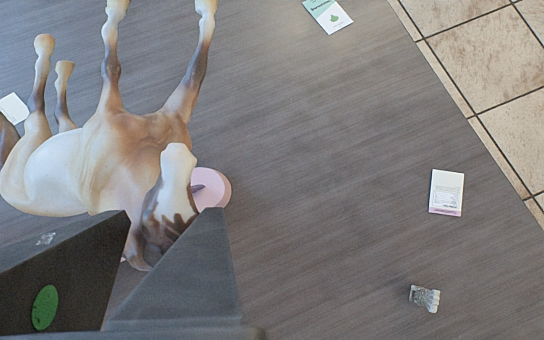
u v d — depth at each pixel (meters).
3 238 0.458
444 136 0.511
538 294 0.480
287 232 0.477
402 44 0.531
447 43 1.364
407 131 0.509
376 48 0.528
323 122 0.505
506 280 0.481
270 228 0.477
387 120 0.510
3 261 0.091
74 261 0.113
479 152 0.509
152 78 0.503
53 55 0.502
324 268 0.472
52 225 0.464
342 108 0.510
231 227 0.474
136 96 0.498
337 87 0.515
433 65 1.346
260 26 0.525
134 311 0.062
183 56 0.511
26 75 0.495
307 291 0.466
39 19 0.509
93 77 0.499
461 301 0.474
